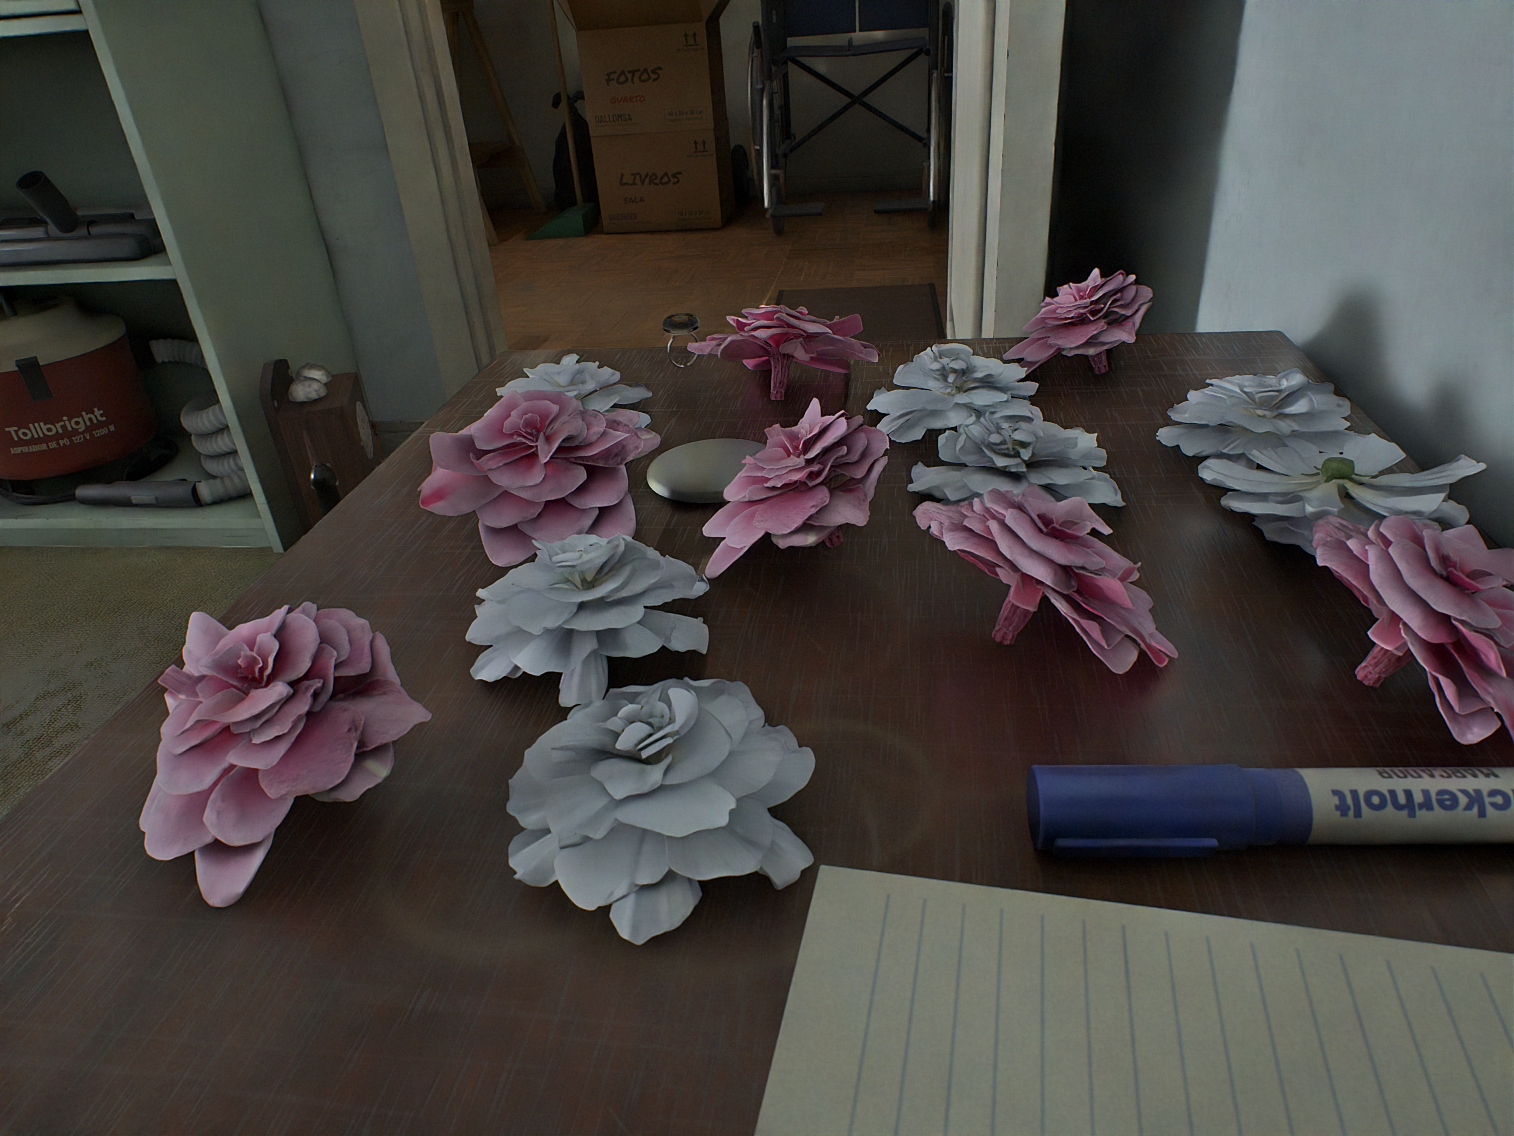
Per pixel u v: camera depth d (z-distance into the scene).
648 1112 0.188
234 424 1.436
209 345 1.377
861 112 3.616
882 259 2.847
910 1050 0.186
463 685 0.310
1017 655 0.303
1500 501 0.371
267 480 1.498
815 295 2.557
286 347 1.541
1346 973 0.194
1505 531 0.368
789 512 0.329
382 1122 0.190
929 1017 0.192
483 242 1.725
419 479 0.447
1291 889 0.222
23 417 1.545
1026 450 0.367
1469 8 0.394
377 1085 0.197
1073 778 0.229
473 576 0.368
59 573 1.534
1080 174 1.293
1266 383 0.402
